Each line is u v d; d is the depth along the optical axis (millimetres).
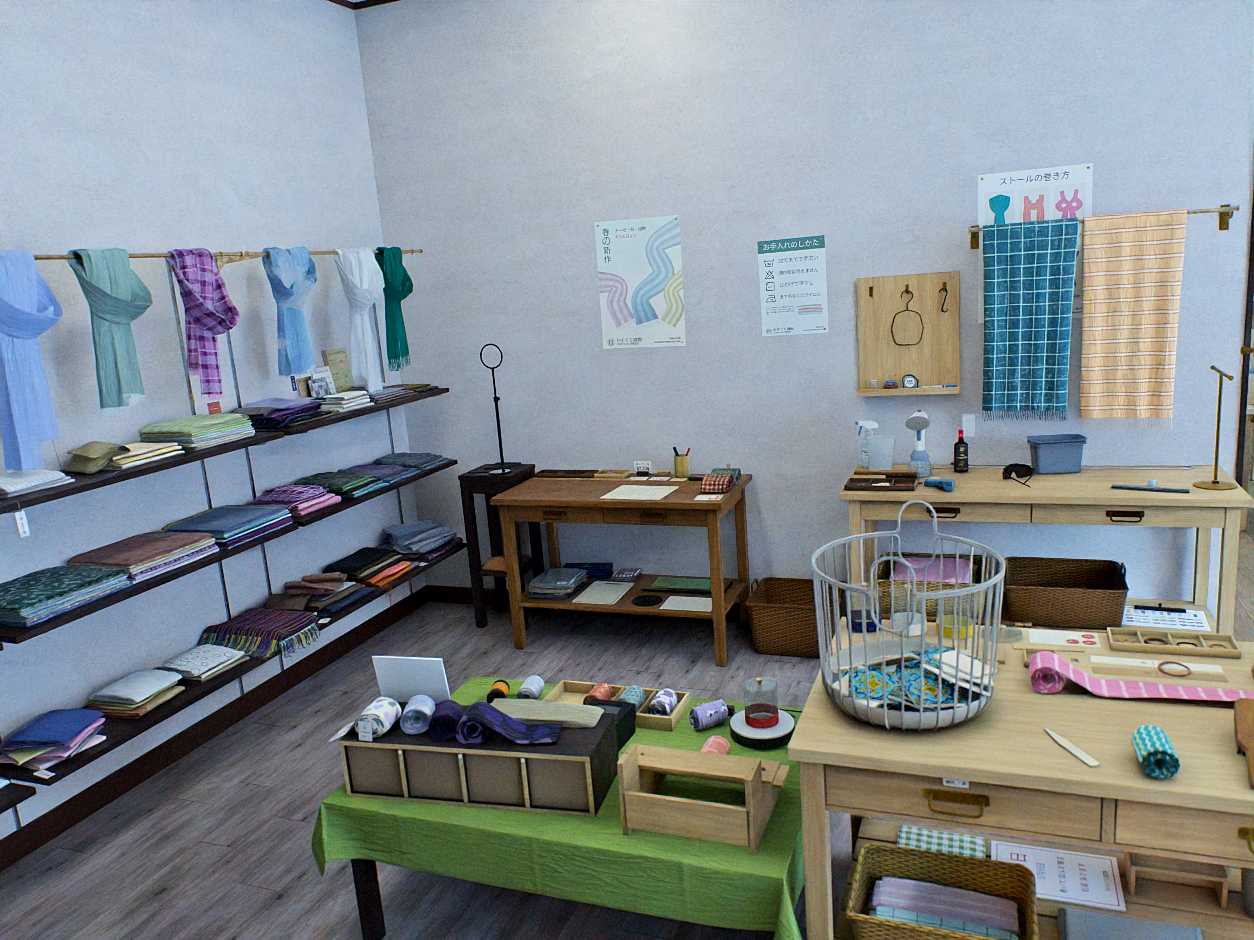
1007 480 3753
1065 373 3744
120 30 3428
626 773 2188
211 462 3840
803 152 4057
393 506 5000
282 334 3874
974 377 4011
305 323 3944
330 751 3653
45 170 3163
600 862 2170
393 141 4749
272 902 2768
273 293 3810
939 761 1857
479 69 4500
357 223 4702
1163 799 1710
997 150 3789
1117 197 3676
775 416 4359
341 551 4605
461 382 4918
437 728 2394
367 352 4323
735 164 4170
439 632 4814
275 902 2767
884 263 4039
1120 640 2312
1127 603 3878
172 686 3363
